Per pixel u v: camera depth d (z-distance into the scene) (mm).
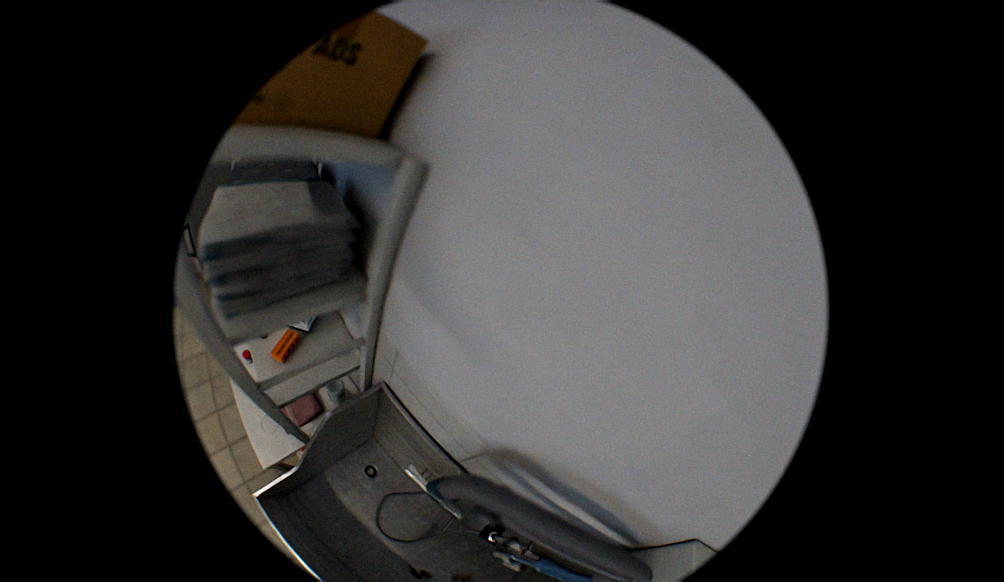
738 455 124
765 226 83
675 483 183
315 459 455
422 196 269
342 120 177
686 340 155
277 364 371
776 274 86
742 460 119
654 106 103
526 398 278
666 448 185
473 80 172
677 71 70
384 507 647
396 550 498
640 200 146
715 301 131
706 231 121
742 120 57
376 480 731
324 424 368
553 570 337
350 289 358
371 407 564
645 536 233
